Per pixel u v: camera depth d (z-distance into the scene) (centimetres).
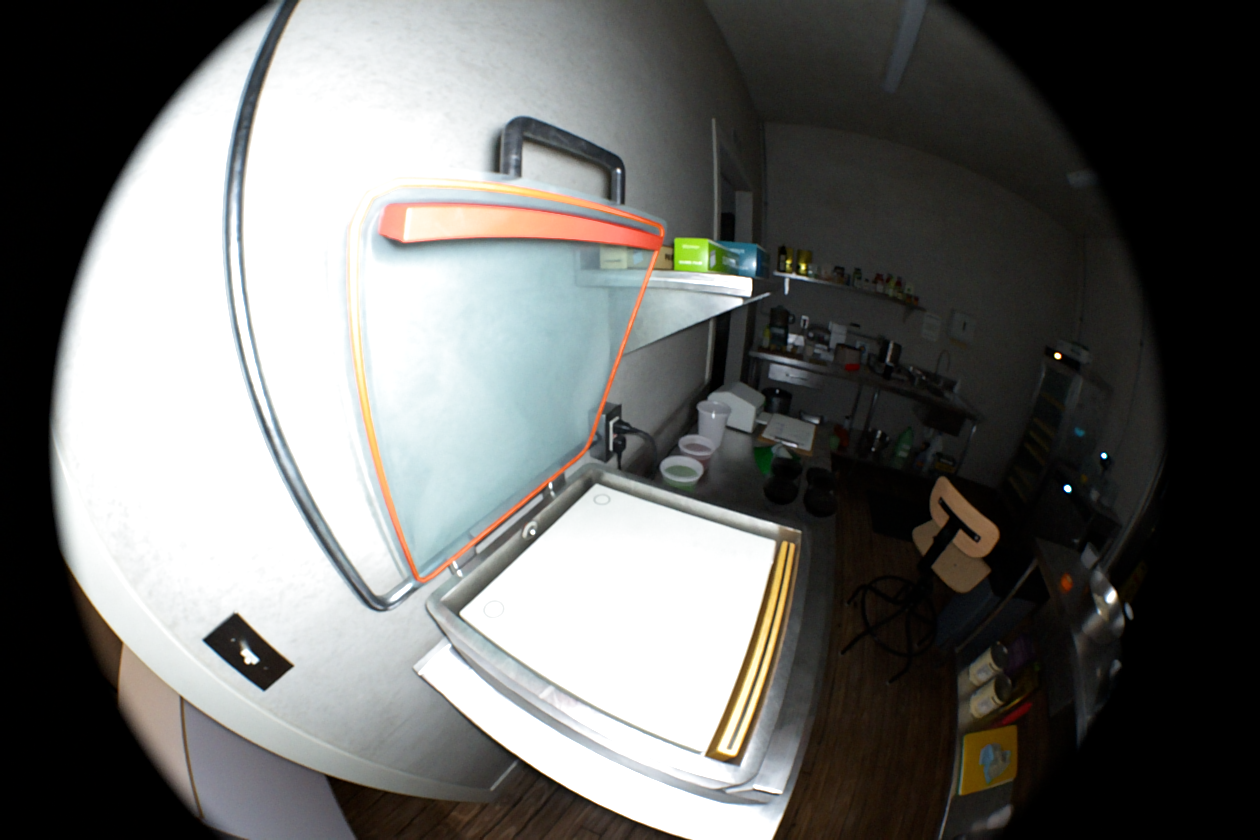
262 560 19.0
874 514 198.9
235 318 12.5
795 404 315.9
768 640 29.4
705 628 32.7
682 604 35.8
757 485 94.9
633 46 38.6
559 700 23.9
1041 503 102.1
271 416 17.7
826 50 60.9
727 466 104.4
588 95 37.6
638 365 84.6
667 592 37.5
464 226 13.7
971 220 122.1
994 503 180.2
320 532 23.4
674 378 112.3
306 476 23.6
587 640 31.9
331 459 26.1
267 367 17.9
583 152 19.6
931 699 72.6
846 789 54.5
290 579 22.0
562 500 52.1
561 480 54.0
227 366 14.1
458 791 48.8
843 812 45.2
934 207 143.2
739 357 247.6
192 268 7.8
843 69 72.1
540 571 40.6
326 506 26.1
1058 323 86.3
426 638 41.3
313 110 9.7
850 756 67.7
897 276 201.3
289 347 19.5
